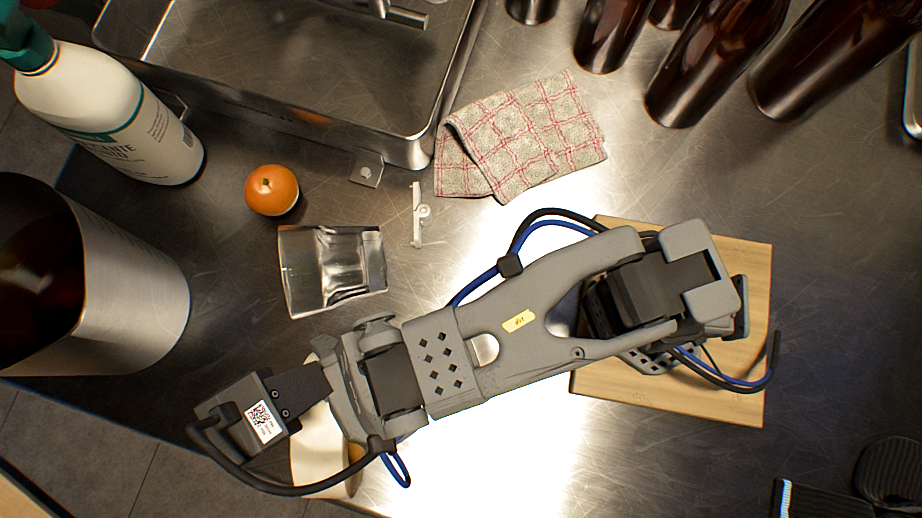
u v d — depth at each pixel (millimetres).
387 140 504
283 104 500
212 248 546
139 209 556
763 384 443
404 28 596
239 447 302
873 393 511
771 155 567
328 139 547
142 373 518
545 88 570
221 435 304
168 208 556
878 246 544
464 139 518
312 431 396
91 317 371
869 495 480
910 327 525
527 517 487
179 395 513
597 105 581
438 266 541
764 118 577
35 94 407
